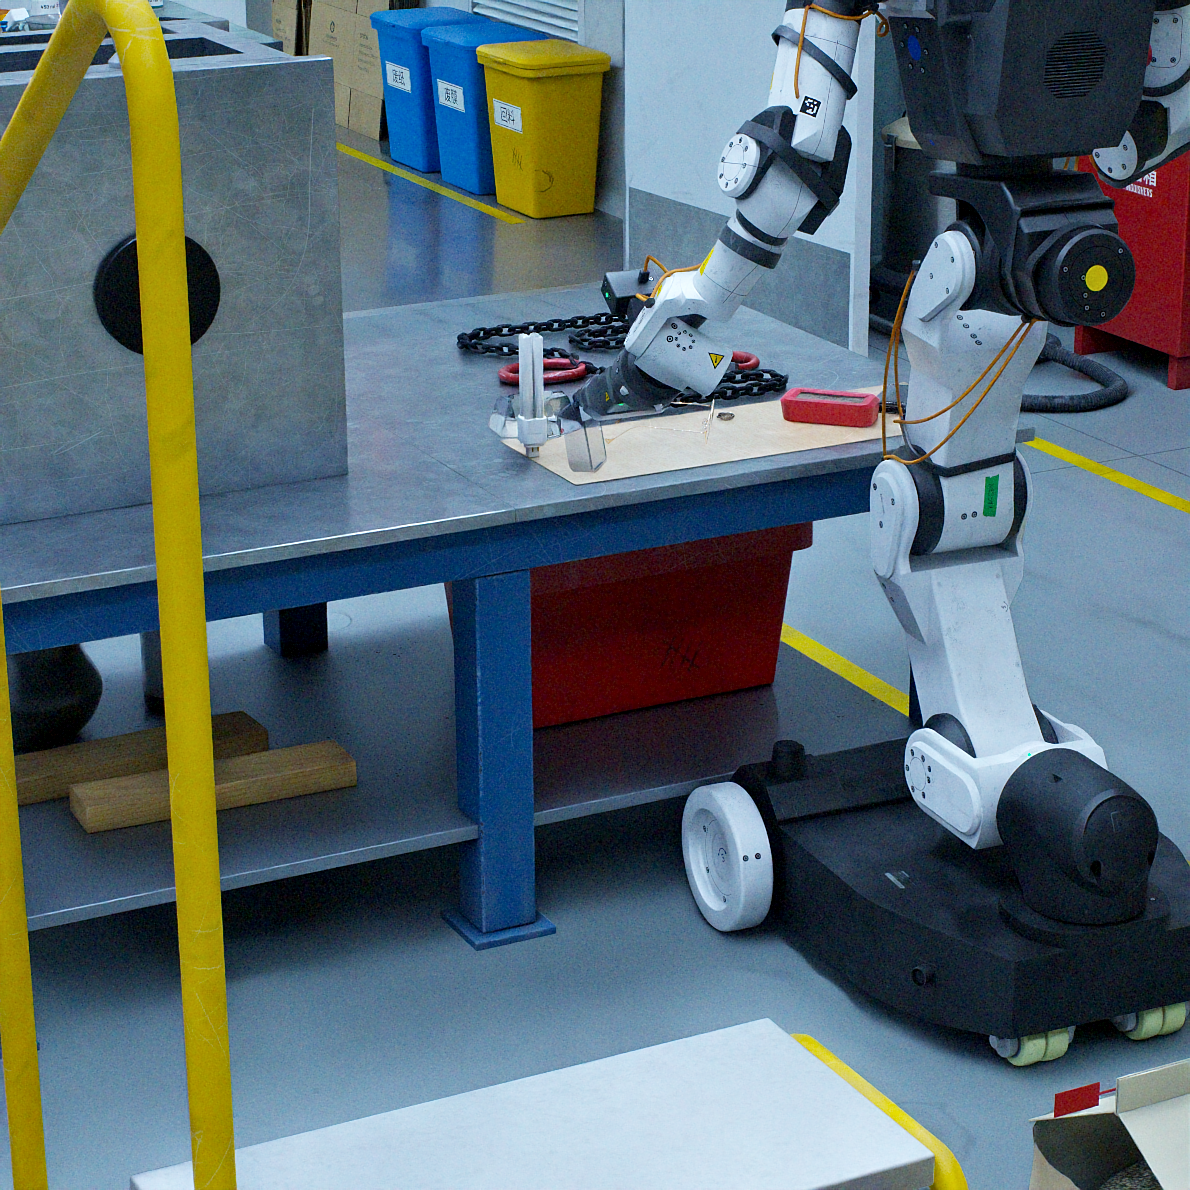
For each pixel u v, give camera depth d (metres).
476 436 4.055
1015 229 3.438
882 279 7.249
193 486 1.599
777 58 3.405
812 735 4.205
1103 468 6.042
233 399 3.781
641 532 3.883
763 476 3.898
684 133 7.255
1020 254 3.438
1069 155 3.519
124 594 3.572
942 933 3.591
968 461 3.719
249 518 3.707
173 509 1.597
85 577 3.499
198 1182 1.736
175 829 1.664
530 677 3.871
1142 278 6.645
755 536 4.246
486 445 4.013
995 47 3.362
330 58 3.706
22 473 3.679
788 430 4.068
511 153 8.479
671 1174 1.981
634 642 4.247
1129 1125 2.440
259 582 3.650
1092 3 3.365
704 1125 2.043
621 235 8.224
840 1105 2.069
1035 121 3.407
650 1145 2.018
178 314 1.565
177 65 3.656
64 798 4.007
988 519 3.753
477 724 3.859
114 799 3.905
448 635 4.615
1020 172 3.516
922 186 7.115
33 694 4.110
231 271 3.728
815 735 4.205
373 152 9.446
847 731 4.219
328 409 3.846
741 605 4.309
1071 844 3.519
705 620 4.290
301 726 4.252
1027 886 3.602
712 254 3.466
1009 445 3.733
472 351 4.482
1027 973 3.526
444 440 4.038
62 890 3.725
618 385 3.642
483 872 3.927
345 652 4.545
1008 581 3.832
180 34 3.906
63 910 3.670
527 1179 1.976
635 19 7.352
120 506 3.752
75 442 3.700
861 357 4.451
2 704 2.059
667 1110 2.064
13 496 3.683
